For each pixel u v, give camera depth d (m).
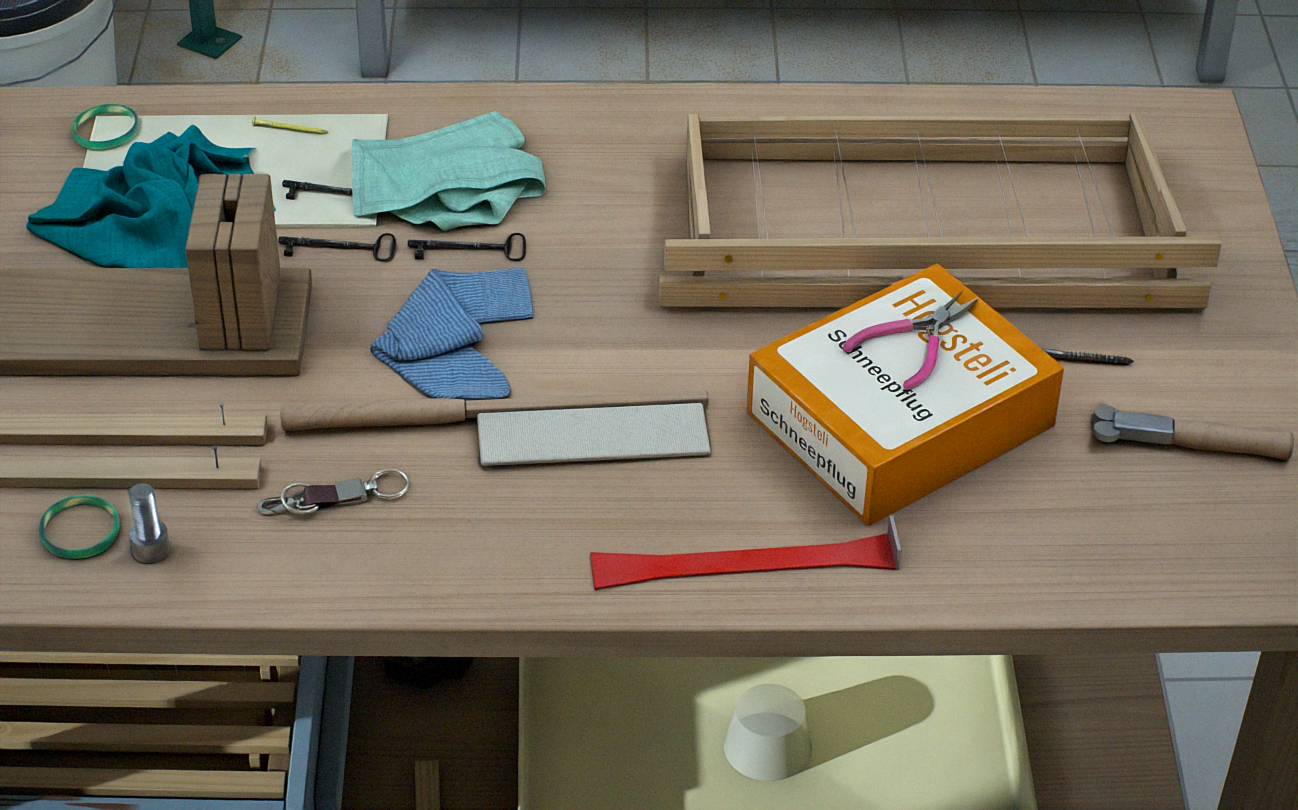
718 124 2.295
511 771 2.606
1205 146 2.347
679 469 2.025
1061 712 2.662
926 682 2.597
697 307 2.172
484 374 2.102
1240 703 2.928
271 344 2.106
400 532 1.972
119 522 1.970
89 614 1.906
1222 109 2.391
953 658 2.622
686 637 1.903
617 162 2.324
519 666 2.530
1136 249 2.126
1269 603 1.914
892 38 3.940
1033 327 2.154
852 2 4.014
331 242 2.229
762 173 2.312
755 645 1.909
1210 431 2.026
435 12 3.991
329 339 2.141
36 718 2.653
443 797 2.580
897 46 3.923
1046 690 2.686
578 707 2.573
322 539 1.966
